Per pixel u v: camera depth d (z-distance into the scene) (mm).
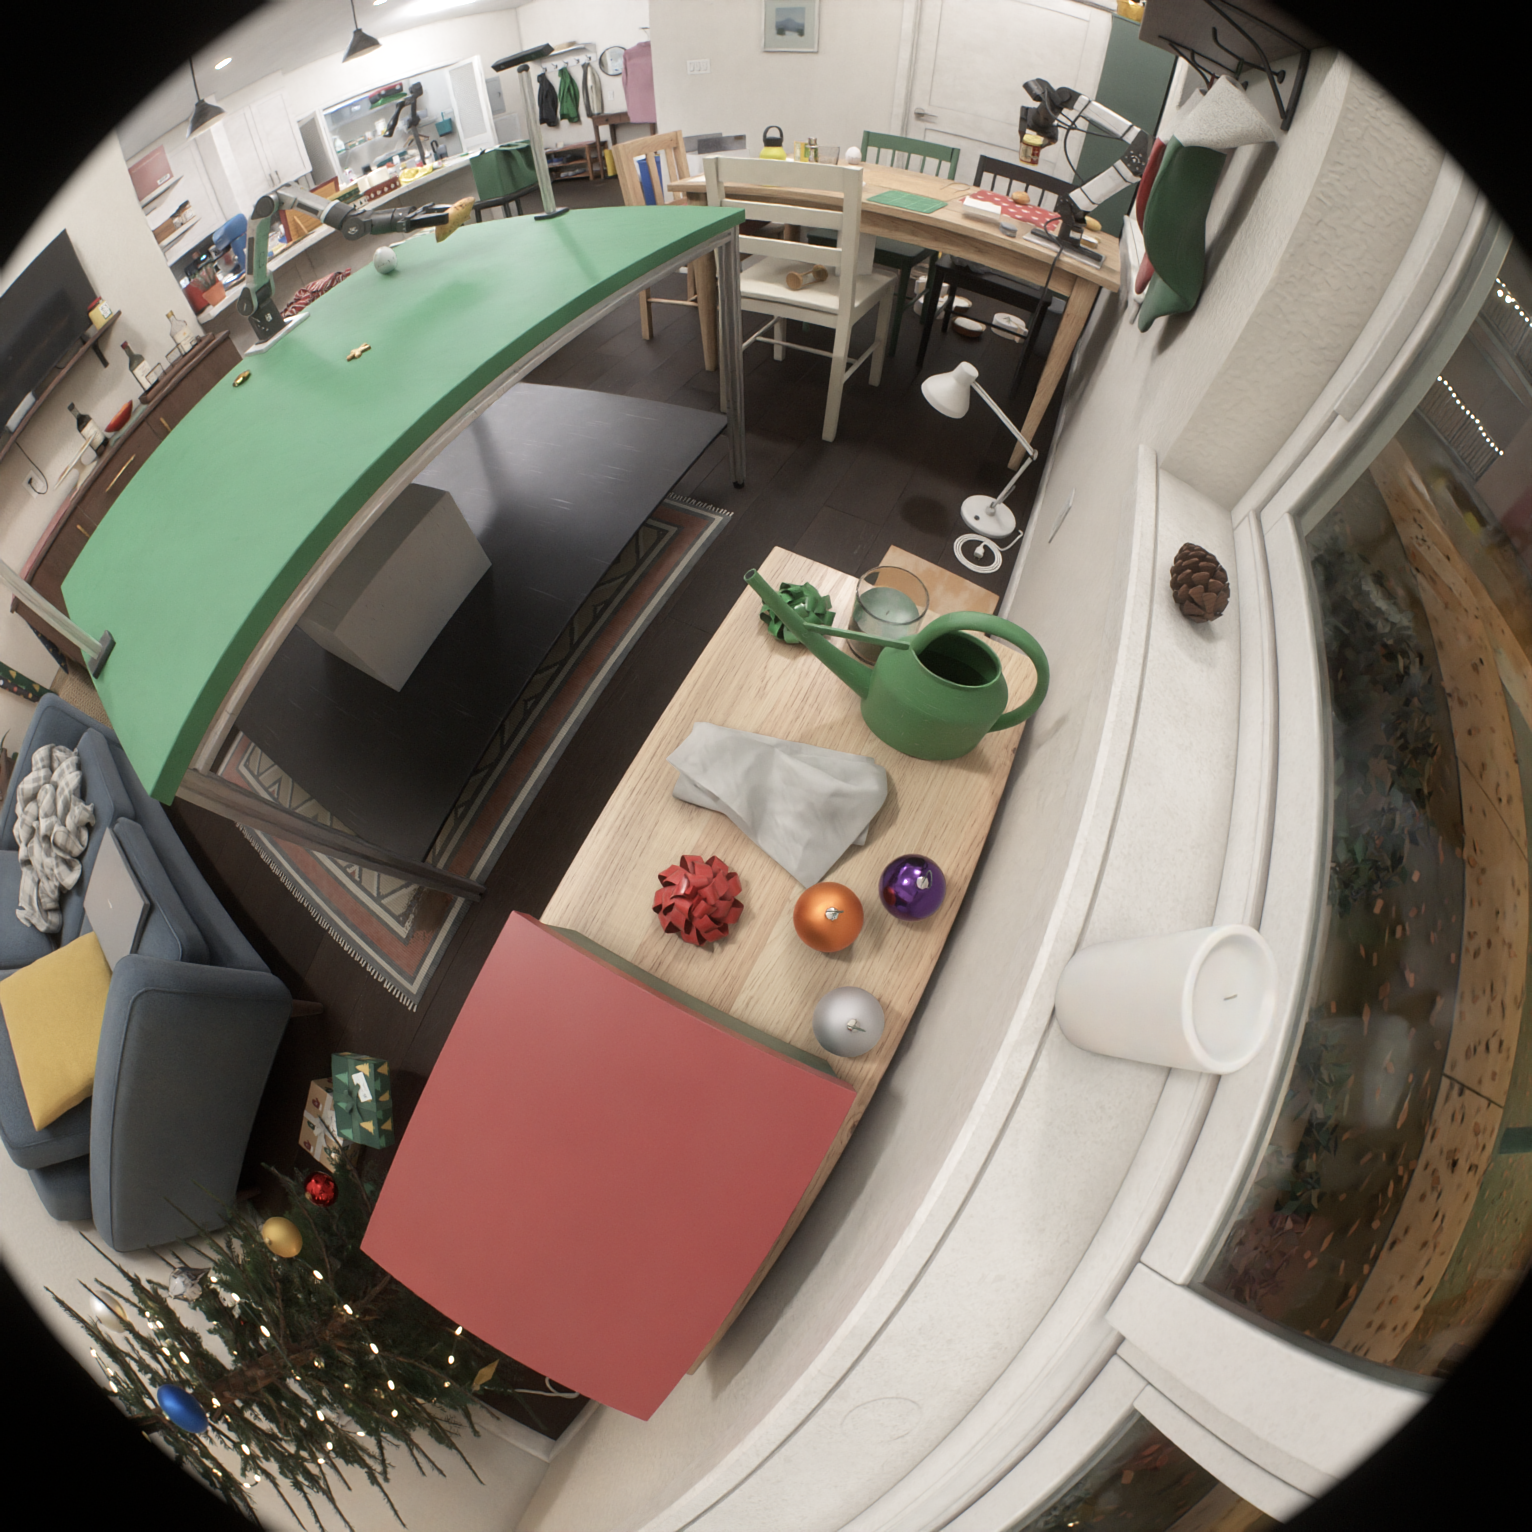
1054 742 521
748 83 1496
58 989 376
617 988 371
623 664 1267
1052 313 1641
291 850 1084
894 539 1413
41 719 599
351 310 666
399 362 528
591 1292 282
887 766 586
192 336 857
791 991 505
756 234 1409
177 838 920
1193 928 291
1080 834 318
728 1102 344
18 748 776
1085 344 1619
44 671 867
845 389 1679
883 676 514
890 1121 430
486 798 1144
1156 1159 221
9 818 494
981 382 1743
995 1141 254
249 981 715
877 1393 187
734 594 1338
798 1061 381
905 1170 339
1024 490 1512
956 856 552
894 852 553
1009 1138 252
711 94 1606
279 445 482
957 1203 239
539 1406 618
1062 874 315
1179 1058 174
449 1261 280
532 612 1050
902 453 1550
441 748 945
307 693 991
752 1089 348
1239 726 344
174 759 332
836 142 1784
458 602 1051
